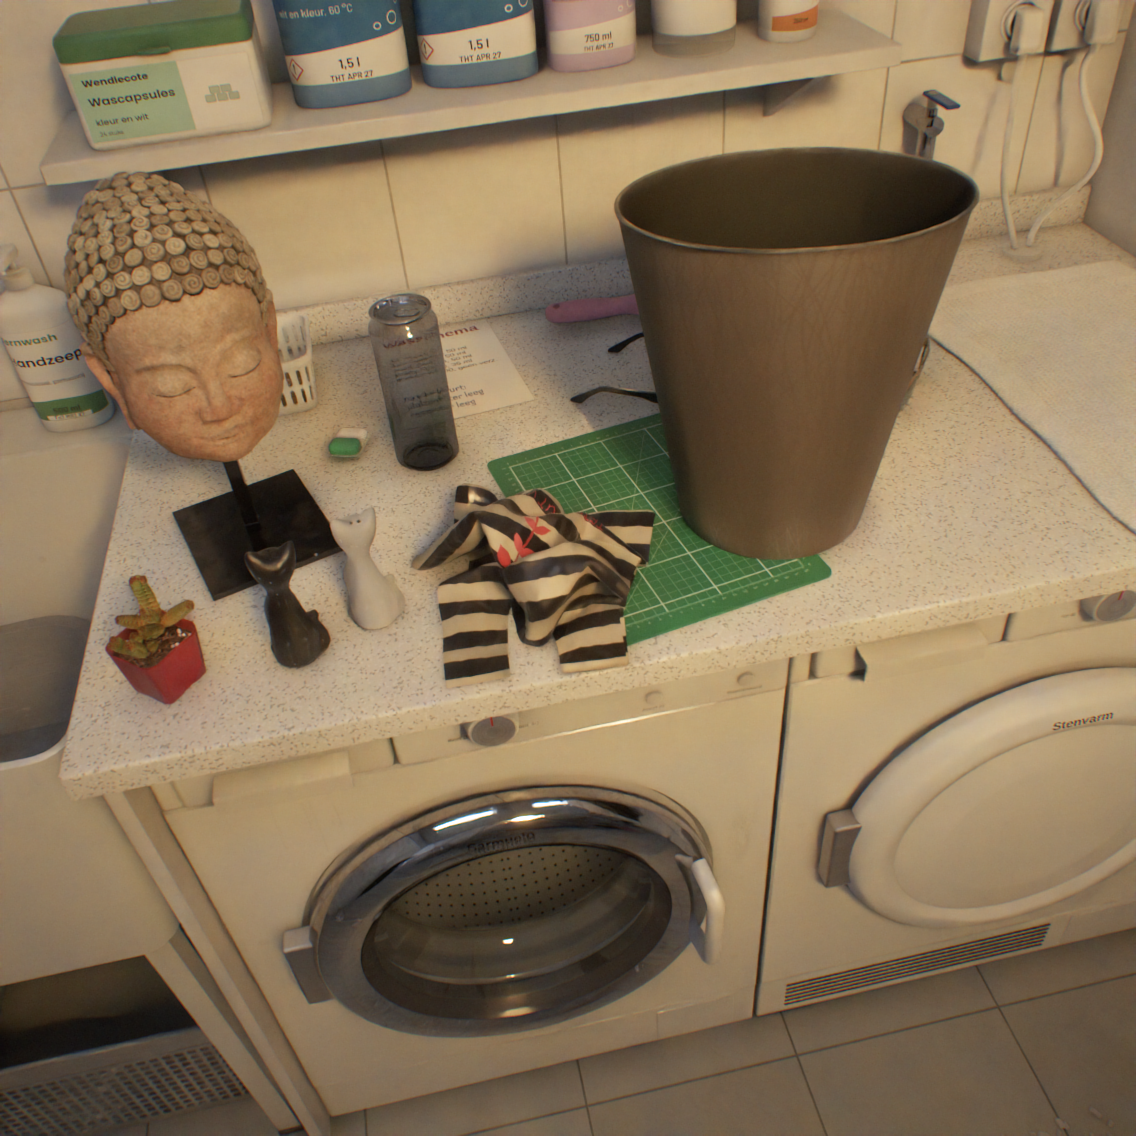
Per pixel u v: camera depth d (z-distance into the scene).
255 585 0.940
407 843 0.999
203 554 0.970
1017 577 0.872
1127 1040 1.421
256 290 0.853
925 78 1.231
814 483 0.846
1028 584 0.865
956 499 0.957
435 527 0.985
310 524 0.993
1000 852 1.204
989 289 1.250
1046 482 0.966
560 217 1.253
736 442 0.826
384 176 1.181
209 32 0.917
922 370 1.132
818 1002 1.494
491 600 0.888
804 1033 1.462
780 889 1.251
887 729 1.084
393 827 1.041
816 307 0.732
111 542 1.006
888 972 1.458
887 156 0.831
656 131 1.209
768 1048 1.450
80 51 0.907
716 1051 1.453
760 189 0.871
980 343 1.155
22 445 1.203
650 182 0.829
